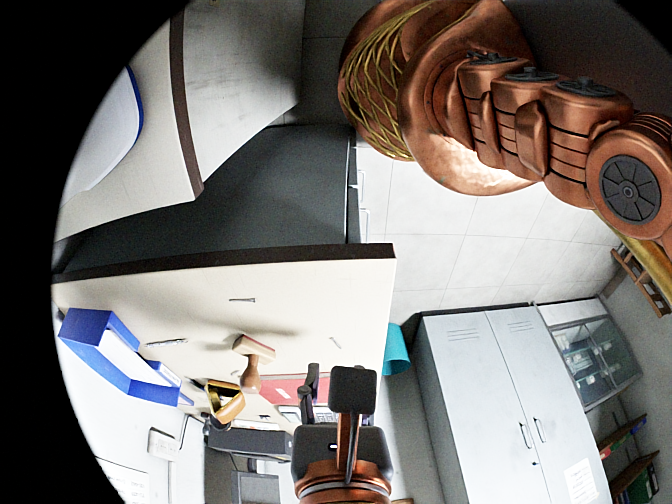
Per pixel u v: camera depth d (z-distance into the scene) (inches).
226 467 28.63
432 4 10.06
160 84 3.40
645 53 3.56
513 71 7.59
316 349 13.39
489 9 8.42
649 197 4.43
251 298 9.54
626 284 67.41
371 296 10.79
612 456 50.62
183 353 11.88
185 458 19.27
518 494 33.82
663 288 8.07
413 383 66.96
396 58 18.23
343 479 4.72
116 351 9.12
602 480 33.32
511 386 50.59
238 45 6.96
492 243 50.73
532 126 7.03
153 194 5.95
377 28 14.92
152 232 9.93
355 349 14.02
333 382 4.44
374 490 4.81
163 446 15.13
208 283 8.40
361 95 20.77
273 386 15.67
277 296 9.75
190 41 3.64
